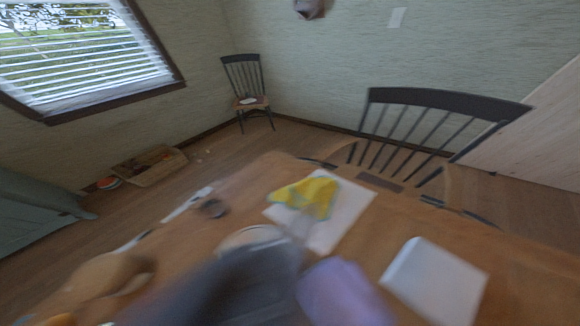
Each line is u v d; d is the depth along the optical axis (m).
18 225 0.998
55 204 1.086
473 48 0.990
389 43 1.169
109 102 1.307
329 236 0.434
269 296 0.064
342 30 1.252
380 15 1.086
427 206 0.481
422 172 1.465
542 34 0.839
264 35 1.598
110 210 1.370
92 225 1.274
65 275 1.021
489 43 0.945
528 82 0.981
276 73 1.865
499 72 1.009
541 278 0.342
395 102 0.688
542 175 1.235
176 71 1.564
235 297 0.087
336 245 0.416
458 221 0.442
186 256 0.419
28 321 0.343
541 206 1.159
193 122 1.949
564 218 1.087
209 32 1.622
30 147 1.152
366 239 0.422
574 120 0.951
